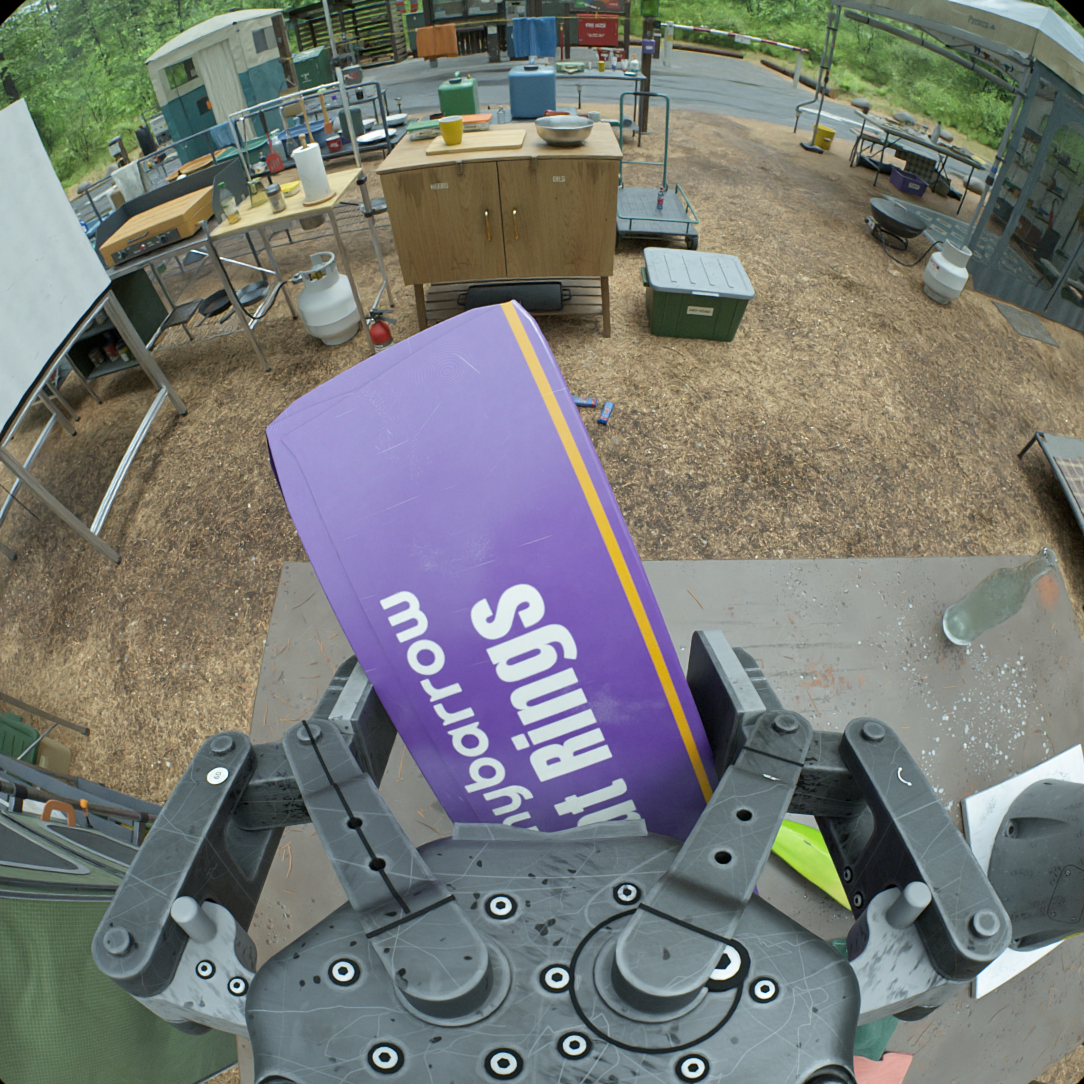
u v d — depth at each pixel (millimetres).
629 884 64
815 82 7259
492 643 109
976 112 6690
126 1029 258
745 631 579
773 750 87
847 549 1727
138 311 2079
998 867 373
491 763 114
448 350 99
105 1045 218
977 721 494
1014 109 1439
